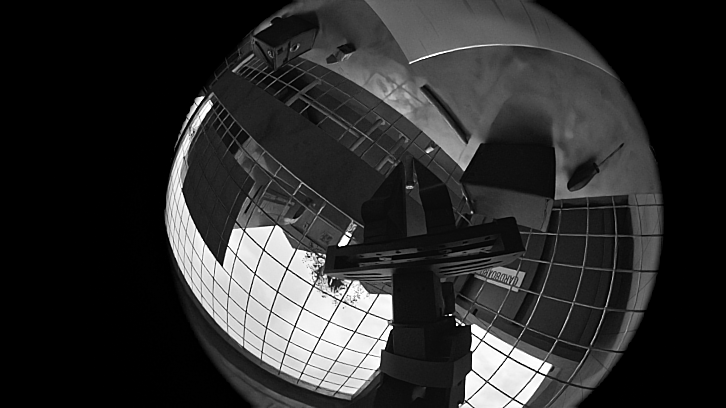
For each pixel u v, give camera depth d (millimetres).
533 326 596
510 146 196
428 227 100
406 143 1625
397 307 87
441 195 99
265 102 155
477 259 76
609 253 363
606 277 321
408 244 99
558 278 661
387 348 86
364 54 155
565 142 130
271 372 120
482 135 228
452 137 271
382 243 108
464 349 72
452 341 70
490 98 157
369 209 110
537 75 83
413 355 68
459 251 112
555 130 129
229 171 146
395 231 124
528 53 63
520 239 80
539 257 859
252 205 1601
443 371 55
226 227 147
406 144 1642
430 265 79
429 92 200
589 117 69
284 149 196
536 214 159
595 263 456
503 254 75
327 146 233
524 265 959
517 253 78
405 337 77
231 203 155
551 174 134
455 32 79
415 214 305
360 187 261
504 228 86
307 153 217
